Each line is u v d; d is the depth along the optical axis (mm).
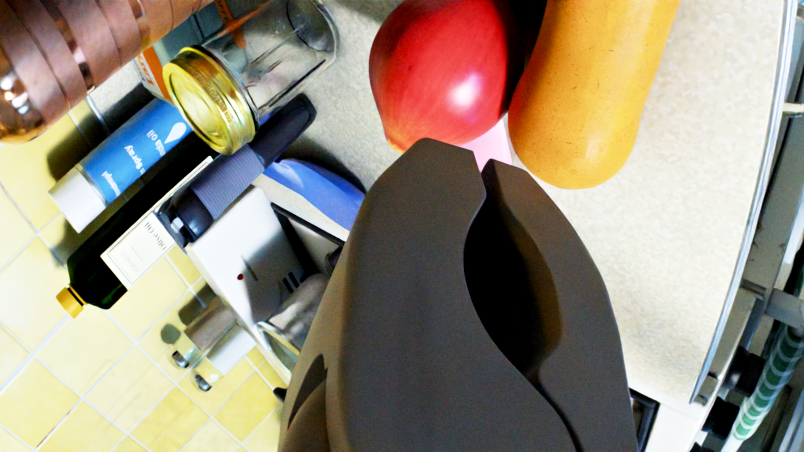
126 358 728
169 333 775
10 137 222
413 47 241
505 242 153
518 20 273
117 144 551
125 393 742
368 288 113
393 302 113
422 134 262
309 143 522
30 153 546
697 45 213
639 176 287
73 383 669
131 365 738
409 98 249
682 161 260
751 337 497
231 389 903
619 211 316
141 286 717
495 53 241
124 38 243
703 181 258
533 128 236
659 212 294
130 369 738
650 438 493
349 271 116
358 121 440
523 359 136
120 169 550
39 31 208
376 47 257
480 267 163
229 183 419
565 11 194
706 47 211
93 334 677
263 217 747
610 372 119
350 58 390
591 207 330
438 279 121
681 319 337
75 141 585
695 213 275
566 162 235
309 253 809
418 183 145
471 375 107
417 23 242
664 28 188
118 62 252
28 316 595
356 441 91
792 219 493
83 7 219
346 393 97
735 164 238
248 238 739
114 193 556
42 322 613
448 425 99
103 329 687
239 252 735
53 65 217
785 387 1593
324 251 760
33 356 614
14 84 205
